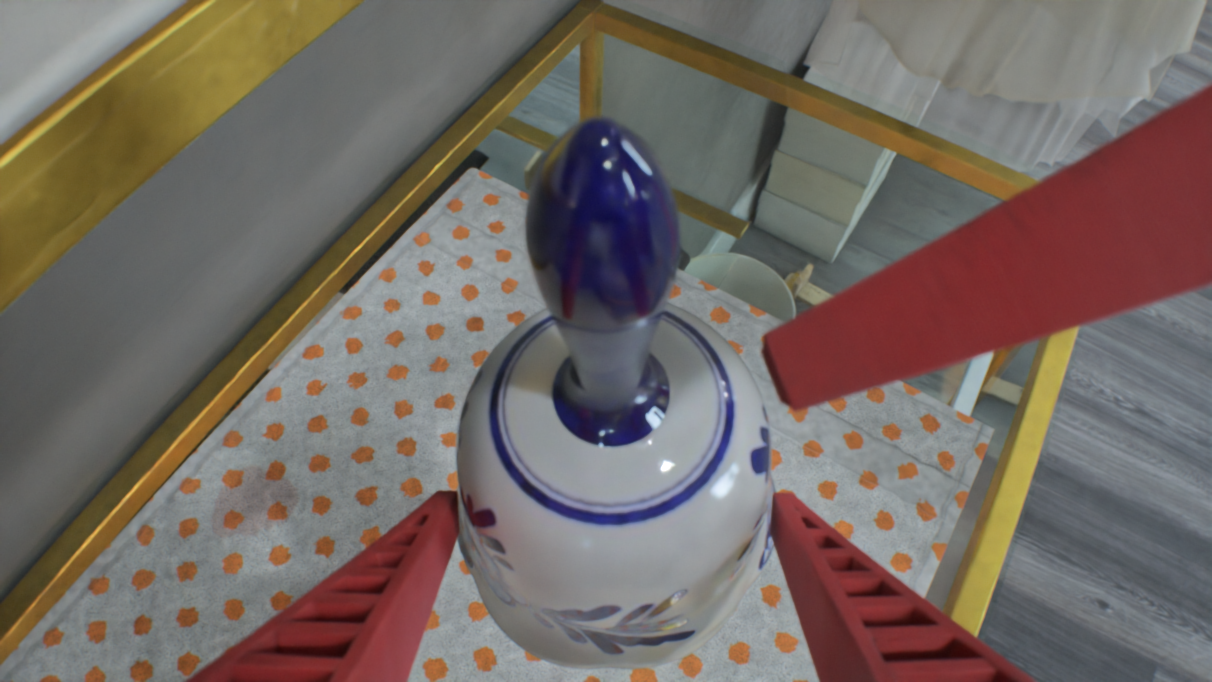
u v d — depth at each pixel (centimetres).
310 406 50.3
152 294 45.9
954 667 9.9
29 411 41.3
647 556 13.6
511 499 13.8
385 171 61.0
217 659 9.9
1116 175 7.0
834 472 48.9
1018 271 7.7
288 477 47.8
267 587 44.2
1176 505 153.2
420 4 55.5
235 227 49.6
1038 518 151.6
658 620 15.7
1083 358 171.3
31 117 10.7
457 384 51.5
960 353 8.1
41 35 11.1
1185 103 6.6
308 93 50.0
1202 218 6.6
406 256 56.7
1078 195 7.2
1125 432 161.8
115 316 44.1
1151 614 141.5
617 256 9.1
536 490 13.6
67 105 10.9
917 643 10.7
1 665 41.0
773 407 51.2
